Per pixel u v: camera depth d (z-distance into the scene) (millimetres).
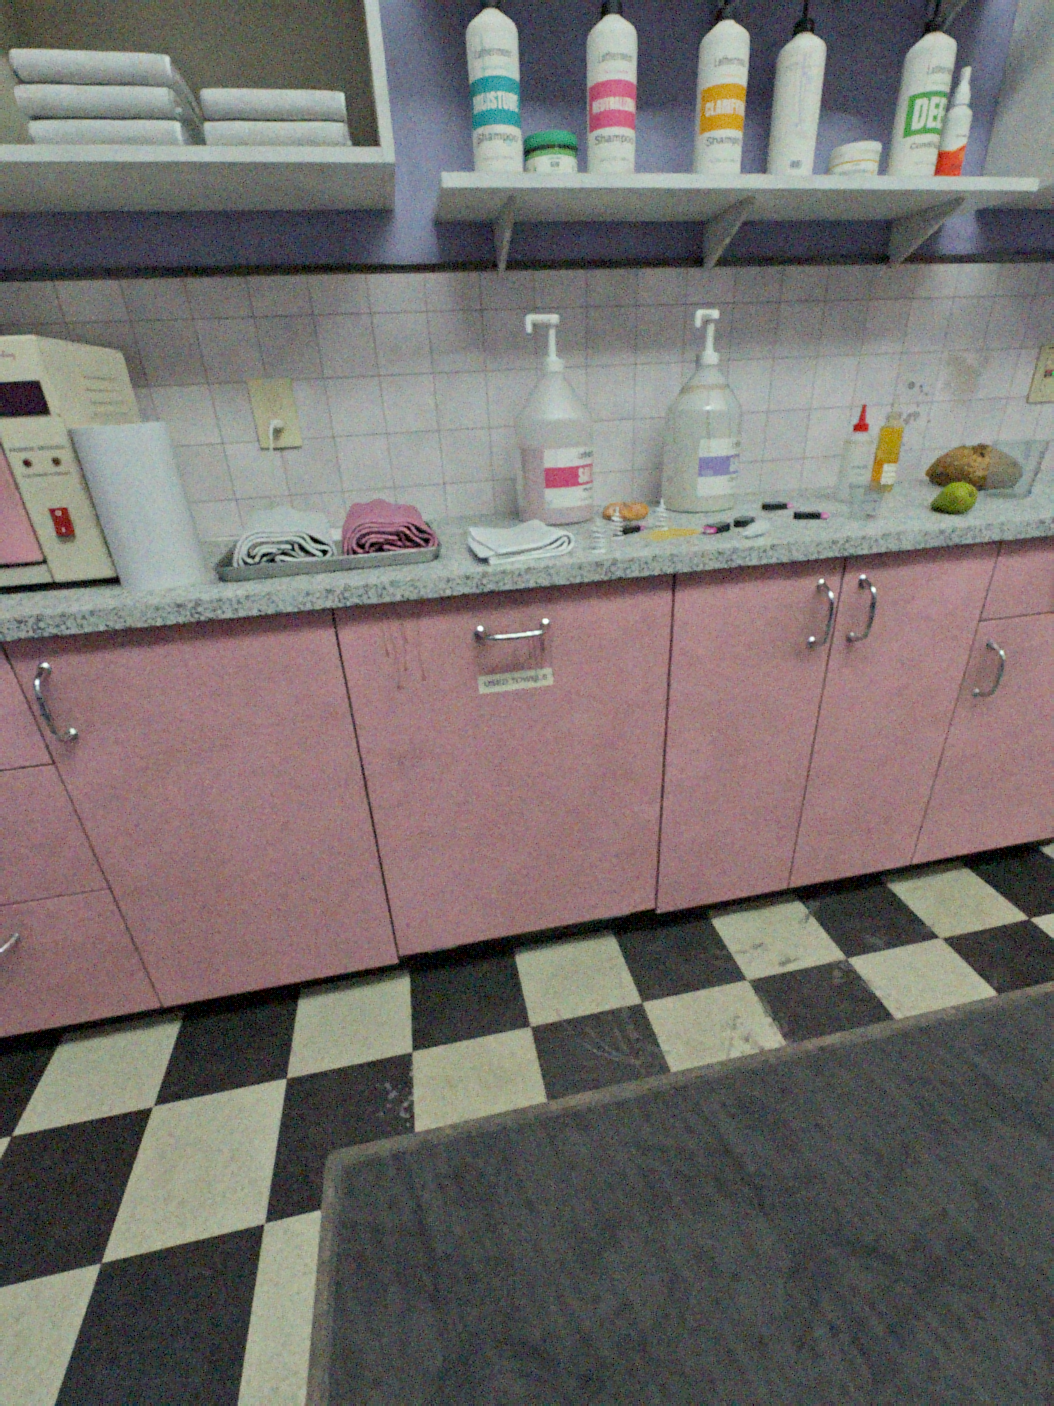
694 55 1144
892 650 1206
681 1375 794
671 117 1176
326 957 1250
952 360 1471
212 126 877
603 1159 1024
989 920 1440
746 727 1215
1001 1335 814
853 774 1323
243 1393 802
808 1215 942
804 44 1069
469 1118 1099
